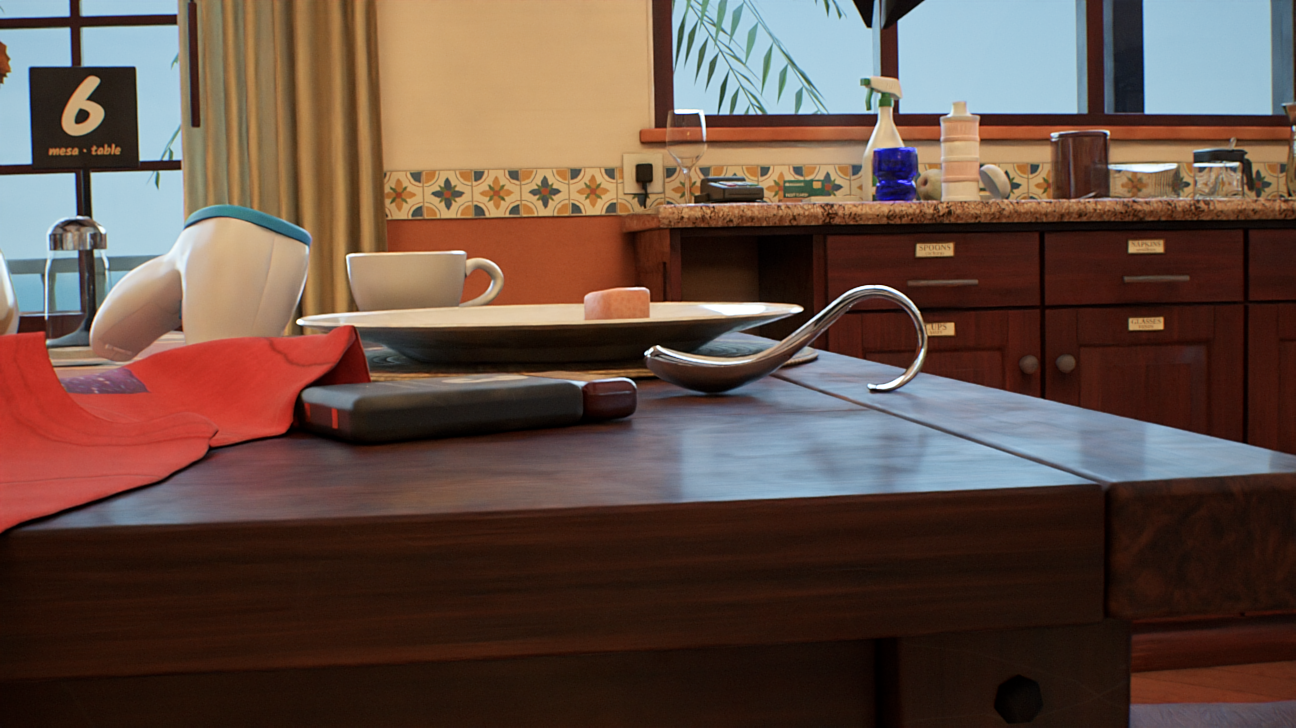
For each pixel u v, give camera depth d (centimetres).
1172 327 272.0
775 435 44.8
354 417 44.4
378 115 296.4
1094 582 34.2
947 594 33.7
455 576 32.3
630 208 307.7
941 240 265.1
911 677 38.2
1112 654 38.8
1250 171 283.3
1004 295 267.4
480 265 107.6
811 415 50.2
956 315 266.5
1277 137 323.1
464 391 46.3
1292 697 257.8
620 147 306.9
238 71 288.0
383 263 101.6
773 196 311.3
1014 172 317.5
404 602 32.2
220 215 60.8
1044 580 34.0
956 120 267.8
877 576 33.5
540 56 303.4
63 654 31.4
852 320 264.2
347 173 290.7
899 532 33.5
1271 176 325.1
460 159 303.0
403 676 38.0
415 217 302.3
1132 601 34.3
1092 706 38.9
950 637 38.2
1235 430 275.1
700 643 33.1
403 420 45.0
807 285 269.3
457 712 38.3
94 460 40.7
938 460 38.6
